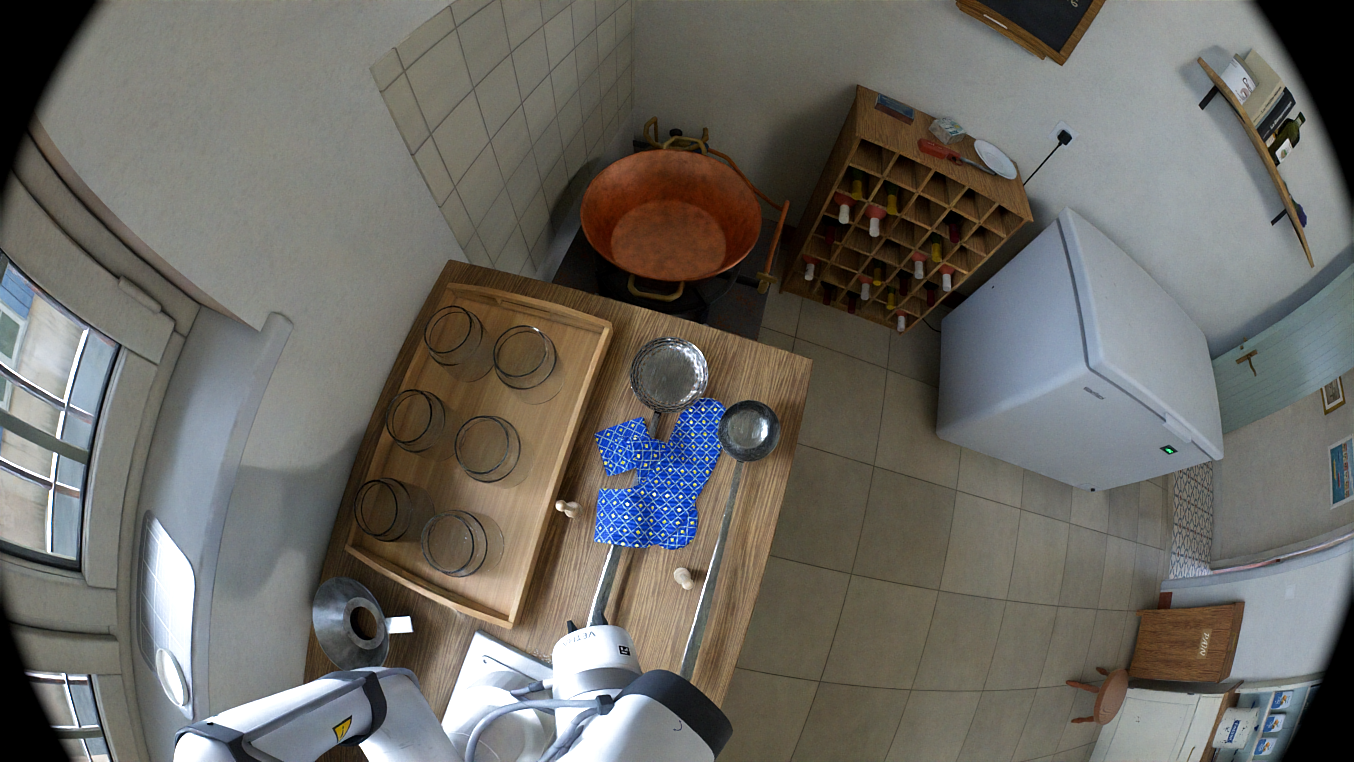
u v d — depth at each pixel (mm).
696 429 614
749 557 568
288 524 431
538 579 541
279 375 383
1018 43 591
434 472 565
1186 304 933
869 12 754
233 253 267
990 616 1338
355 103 343
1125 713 983
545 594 536
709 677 515
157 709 158
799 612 1334
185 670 202
